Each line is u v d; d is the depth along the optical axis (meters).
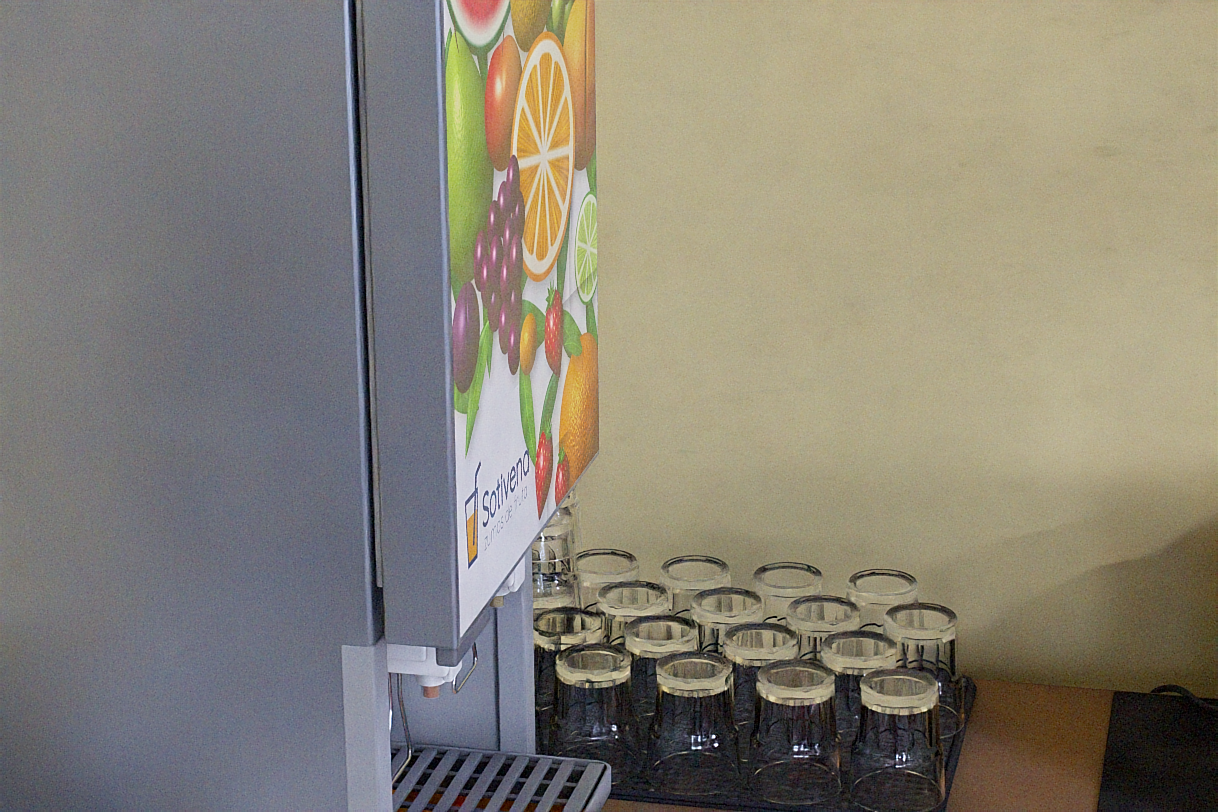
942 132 2.140
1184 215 2.116
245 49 1.516
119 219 1.564
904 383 2.208
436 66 1.494
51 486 1.626
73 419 1.609
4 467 1.629
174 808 1.673
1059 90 2.110
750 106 2.169
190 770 1.663
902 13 2.119
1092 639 2.237
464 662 1.982
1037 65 2.108
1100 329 2.158
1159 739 2.105
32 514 1.635
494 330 1.633
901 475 2.232
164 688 1.650
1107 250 2.138
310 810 1.652
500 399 1.657
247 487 1.597
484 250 1.601
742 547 2.282
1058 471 2.201
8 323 1.600
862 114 2.150
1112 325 2.155
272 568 1.609
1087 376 2.172
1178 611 2.213
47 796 1.692
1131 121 2.104
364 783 1.637
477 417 1.608
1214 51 2.074
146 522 1.619
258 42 1.513
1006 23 2.104
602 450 2.285
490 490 1.647
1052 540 2.219
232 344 1.571
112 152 1.553
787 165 2.176
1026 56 2.108
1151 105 2.097
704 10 2.154
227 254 1.555
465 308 1.568
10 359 1.607
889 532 2.249
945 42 2.119
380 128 1.512
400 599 1.596
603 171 2.212
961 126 2.135
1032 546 2.224
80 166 1.560
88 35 1.535
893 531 2.248
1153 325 2.148
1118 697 2.182
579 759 1.980
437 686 1.723
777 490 2.260
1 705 1.679
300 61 1.511
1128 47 2.088
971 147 2.138
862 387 2.217
